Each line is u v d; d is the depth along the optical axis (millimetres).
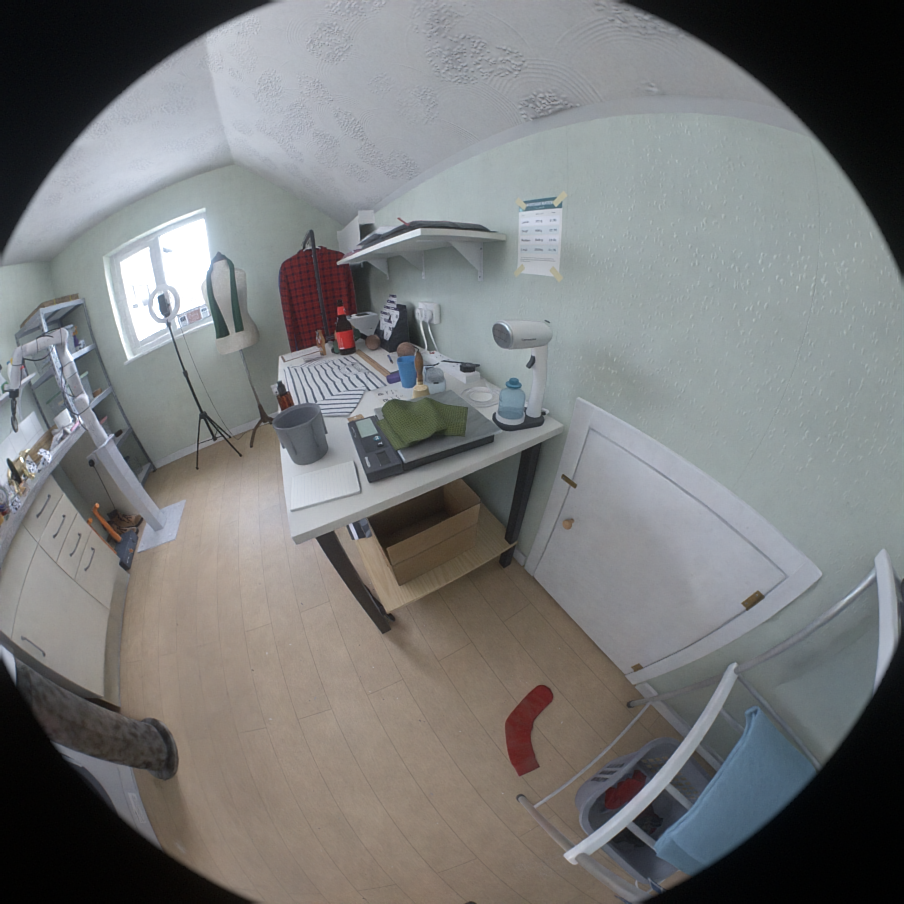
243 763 418
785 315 183
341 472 568
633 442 544
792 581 226
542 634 923
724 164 125
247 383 2039
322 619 979
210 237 1212
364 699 733
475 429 616
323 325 1622
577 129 286
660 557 542
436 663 856
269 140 656
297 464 604
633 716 585
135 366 1319
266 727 573
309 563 1198
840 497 143
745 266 209
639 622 635
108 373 1155
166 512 1372
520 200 524
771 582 273
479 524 1149
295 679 758
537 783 461
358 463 603
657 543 544
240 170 997
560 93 220
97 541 710
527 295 668
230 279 1294
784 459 251
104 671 366
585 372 612
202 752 382
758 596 299
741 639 333
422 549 870
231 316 1442
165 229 969
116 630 610
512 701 725
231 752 438
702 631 434
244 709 606
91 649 348
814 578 178
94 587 563
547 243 535
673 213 267
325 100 386
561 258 526
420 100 368
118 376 1237
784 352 208
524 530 1099
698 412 396
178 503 1451
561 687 742
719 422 361
